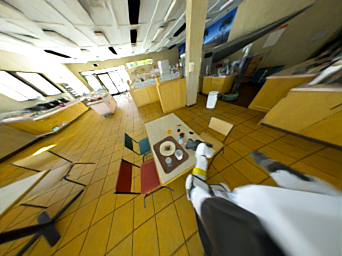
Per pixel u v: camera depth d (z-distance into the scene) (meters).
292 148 1.434
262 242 0.180
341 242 0.167
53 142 3.025
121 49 4.952
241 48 3.960
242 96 3.172
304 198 0.214
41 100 3.919
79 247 1.043
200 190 0.344
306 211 0.188
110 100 4.358
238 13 3.814
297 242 0.170
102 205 1.267
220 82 3.034
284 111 1.514
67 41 3.026
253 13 3.483
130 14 2.198
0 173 2.293
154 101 4.629
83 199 1.389
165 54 8.047
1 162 2.626
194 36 1.974
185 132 1.188
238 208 0.211
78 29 2.647
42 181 1.345
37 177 1.071
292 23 2.936
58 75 5.267
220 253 0.171
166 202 1.137
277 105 1.551
